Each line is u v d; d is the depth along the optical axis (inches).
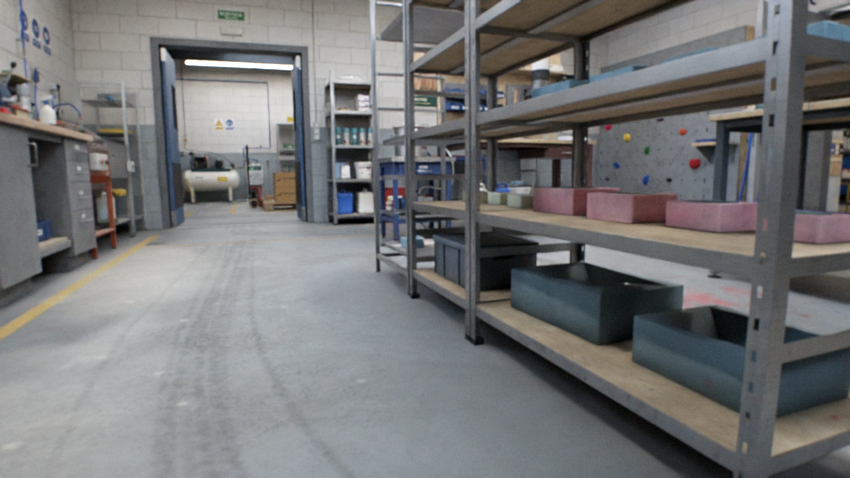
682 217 42.80
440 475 37.31
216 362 60.60
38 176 114.92
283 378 55.74
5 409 47.50
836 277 104.55
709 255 31.11
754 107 99.84
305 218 246.92
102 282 107.81
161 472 37.57
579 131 69.28
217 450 40.81
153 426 44.70
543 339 51.82
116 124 210.85
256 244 167.40
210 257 140.98
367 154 251.05
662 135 250.53
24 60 150.40
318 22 235.03
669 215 44.18
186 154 428.44
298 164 250.20
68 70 194.92
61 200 117.22
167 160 225.16
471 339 66.81
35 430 43.56
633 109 54.87
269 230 210.88
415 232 91.31
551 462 38.79
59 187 116.75
